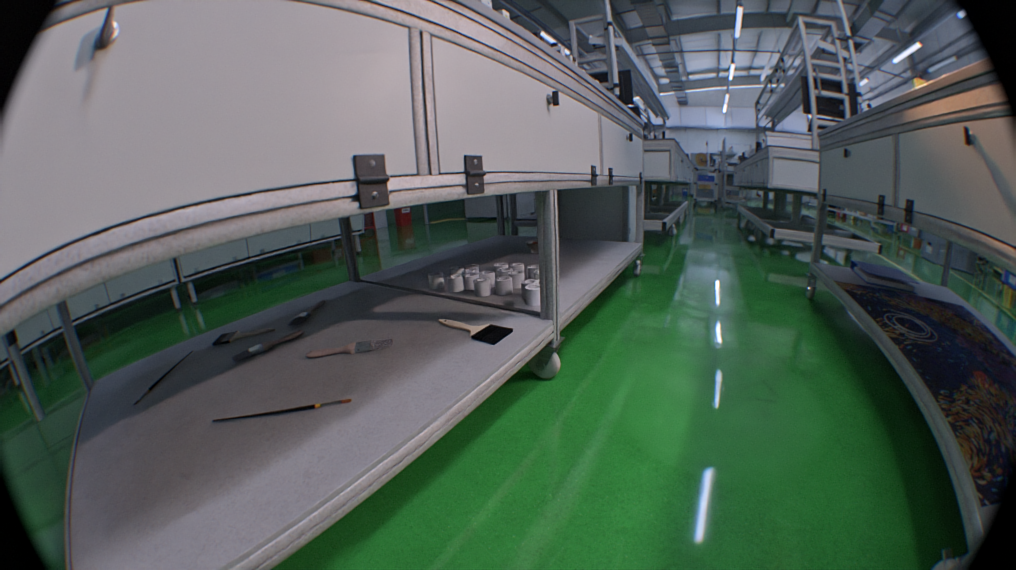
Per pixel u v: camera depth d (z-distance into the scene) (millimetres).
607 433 708
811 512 374
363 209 362
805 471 467
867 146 629
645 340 1121
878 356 741
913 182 393
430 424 511
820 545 303
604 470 604
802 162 1780
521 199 5435
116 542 146
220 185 223
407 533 482
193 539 228
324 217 322
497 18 489
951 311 521
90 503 166
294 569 376
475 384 605
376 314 979
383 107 357
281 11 216
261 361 699
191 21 144
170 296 2286
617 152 1210
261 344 760
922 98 254
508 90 564
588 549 439
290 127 268
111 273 145
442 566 422
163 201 180
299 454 417
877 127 533
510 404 846
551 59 684
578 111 848
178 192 190
